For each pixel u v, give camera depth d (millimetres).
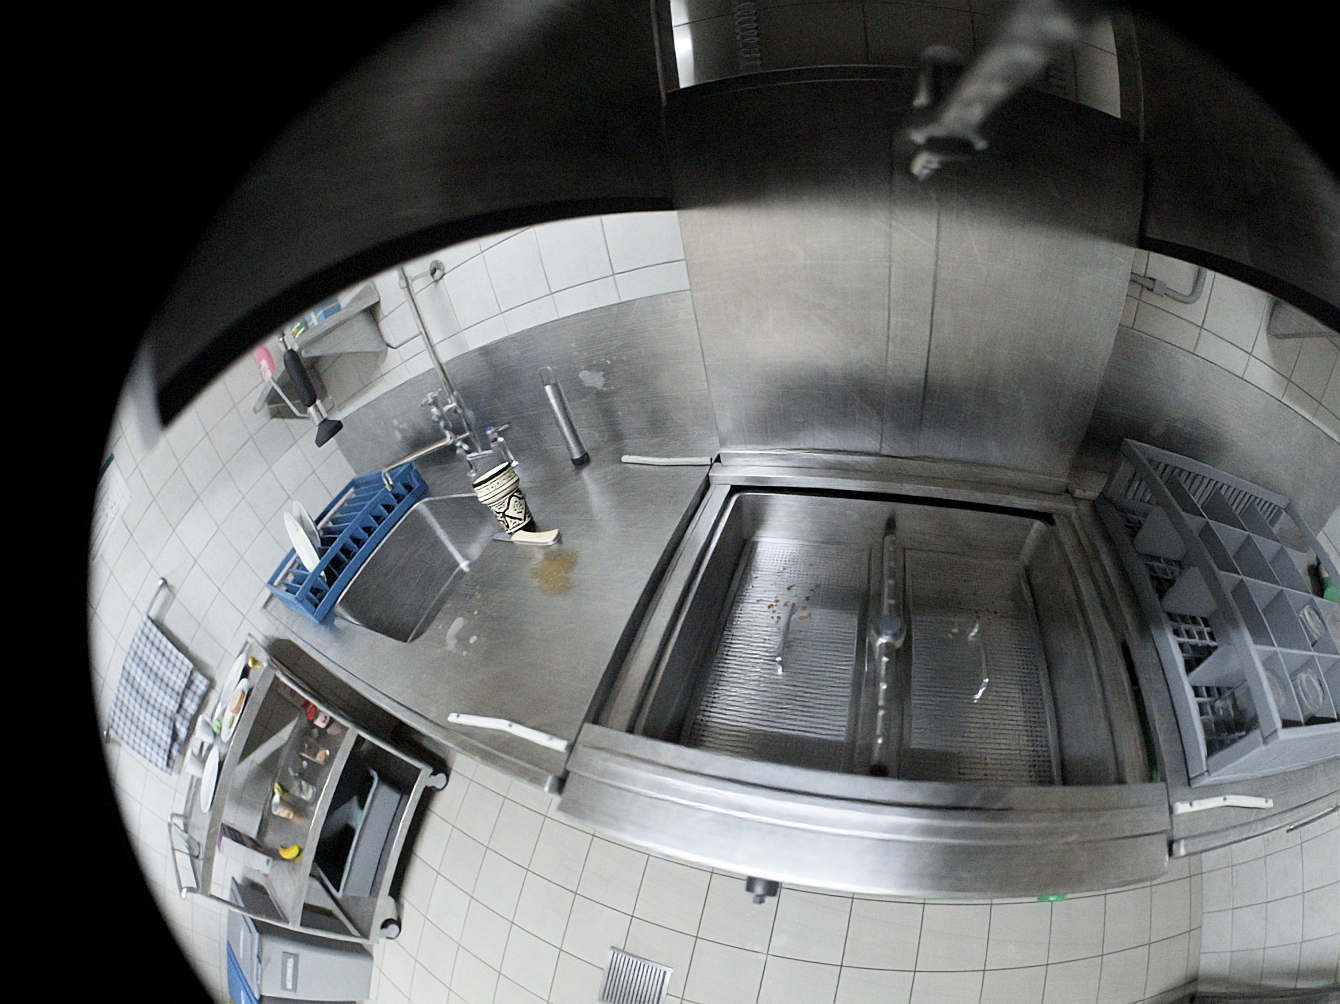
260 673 474
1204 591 361
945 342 463
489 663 455
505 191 148
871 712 528
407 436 847
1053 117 165
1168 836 259
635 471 714
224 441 360
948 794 329
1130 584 460
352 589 631
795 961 819
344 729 755
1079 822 279
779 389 572
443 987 634
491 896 897
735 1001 746
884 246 376
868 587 683
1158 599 404
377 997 493
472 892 895
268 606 644
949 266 377
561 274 529
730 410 615
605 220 449
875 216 346
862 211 343
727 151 293
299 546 556
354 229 66
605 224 455
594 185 226
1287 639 285
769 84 214
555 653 460
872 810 315
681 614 531
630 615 490
